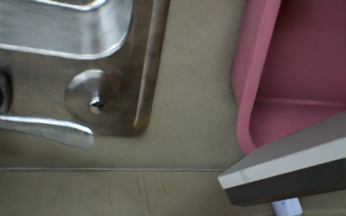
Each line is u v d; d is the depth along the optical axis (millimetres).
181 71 405
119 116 397
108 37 388
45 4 461
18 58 333
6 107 339
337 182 52
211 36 397
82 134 305
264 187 64
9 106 343
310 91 491
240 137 342
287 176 59
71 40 383
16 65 336
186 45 391
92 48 374
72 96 364
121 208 383
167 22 370
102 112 365
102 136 411
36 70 344
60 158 405
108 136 414
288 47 440
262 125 416
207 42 399
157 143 444
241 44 384
